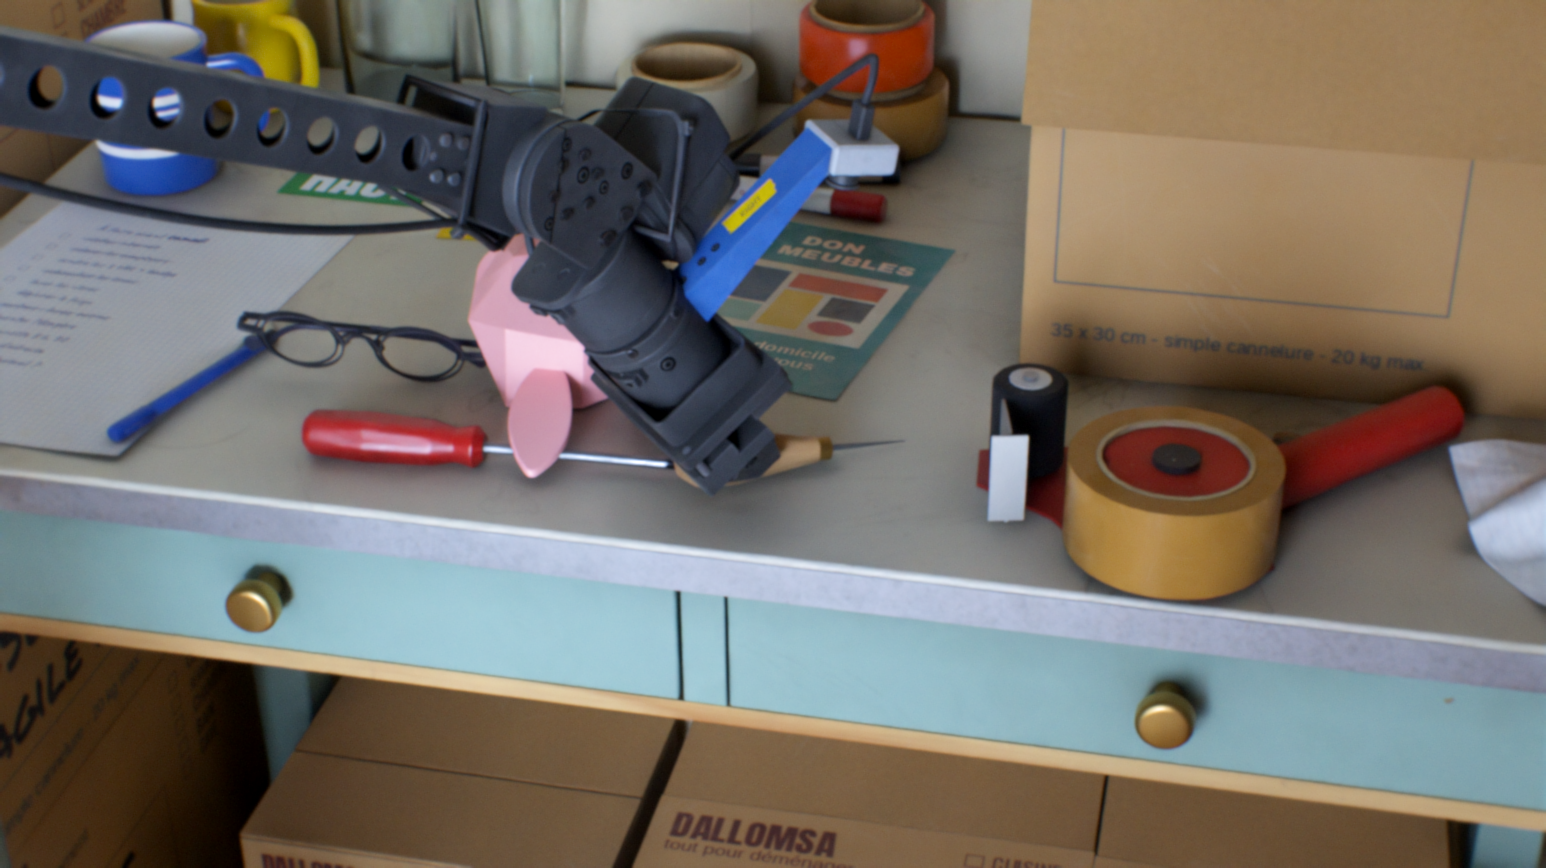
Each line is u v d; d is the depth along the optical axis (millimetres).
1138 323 1311
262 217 1529
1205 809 1833
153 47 1583
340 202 1549
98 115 893
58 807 1741
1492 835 1796
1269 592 1145
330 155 952
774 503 1219
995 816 1823
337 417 1250
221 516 1237
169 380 1338
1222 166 1254
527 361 1282
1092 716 1214
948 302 1417
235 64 1553
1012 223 1513
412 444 1243
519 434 1244
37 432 1287
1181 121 1196
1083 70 1202
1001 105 1675
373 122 965
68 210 1540
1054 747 1231
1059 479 1234
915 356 1357
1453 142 1170
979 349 1364
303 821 1863
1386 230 1252
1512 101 1161
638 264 1118
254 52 1644
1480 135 1167
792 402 1312
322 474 1248
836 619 1219
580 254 1071
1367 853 1793
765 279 1444
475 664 1288
